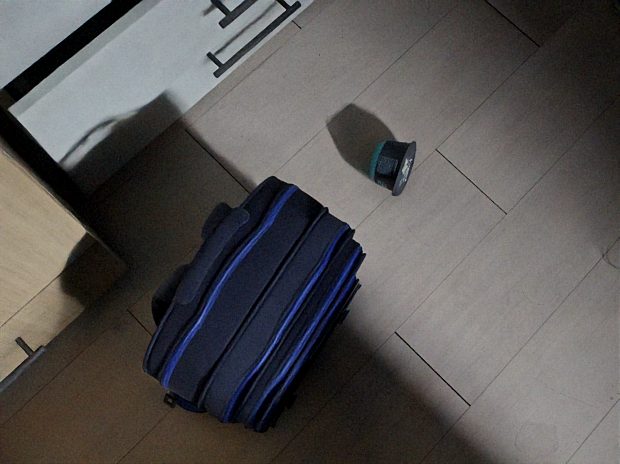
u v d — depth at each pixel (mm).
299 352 827
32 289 907
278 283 815
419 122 1317
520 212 1279
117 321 1193
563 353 1215
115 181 1258
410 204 1273
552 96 1345
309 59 1341
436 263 1246
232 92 1315
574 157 1314
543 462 1165
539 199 1288
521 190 1291
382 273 1237
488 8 1390
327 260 848
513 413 1183
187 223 1244
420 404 1180
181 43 958
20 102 801
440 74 1346
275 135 1297
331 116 1312
